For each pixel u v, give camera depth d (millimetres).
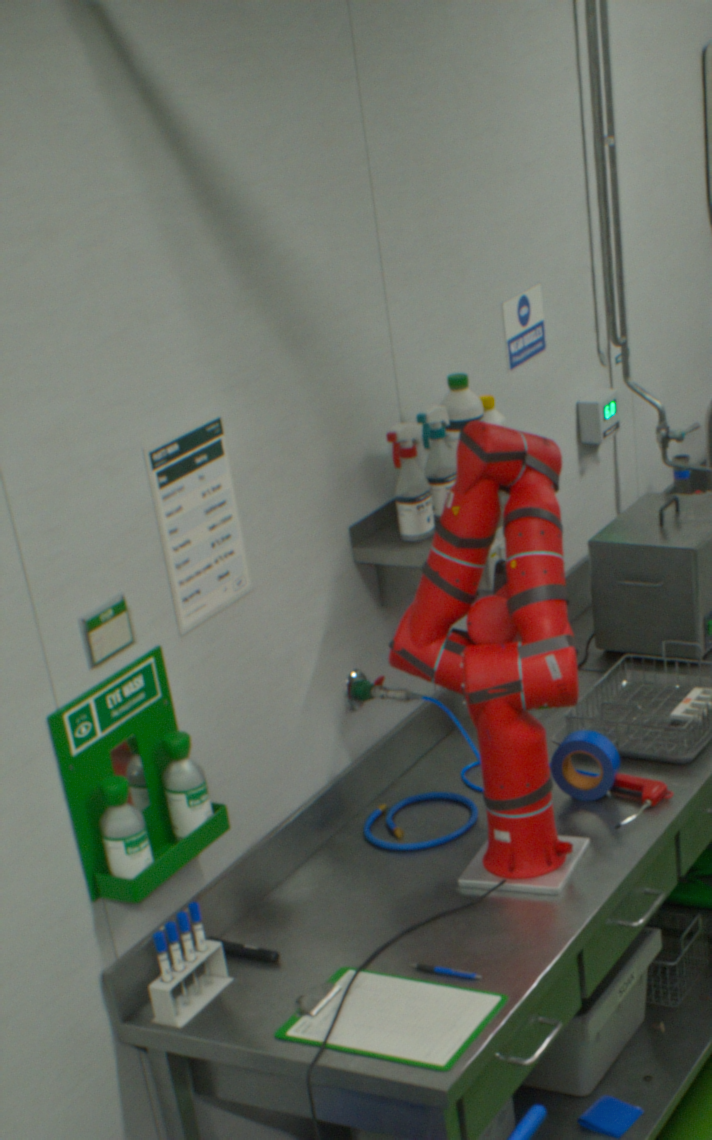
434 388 3896
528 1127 2727
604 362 4632
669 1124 4326
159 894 3283
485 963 3283
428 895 3508
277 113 3275
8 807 2900
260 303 3306
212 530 3266
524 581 3351
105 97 2878
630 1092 4064
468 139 3879
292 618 3538
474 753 3712
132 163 2953
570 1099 4059
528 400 4290
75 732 3004
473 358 4028
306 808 3639
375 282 3634
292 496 3480
